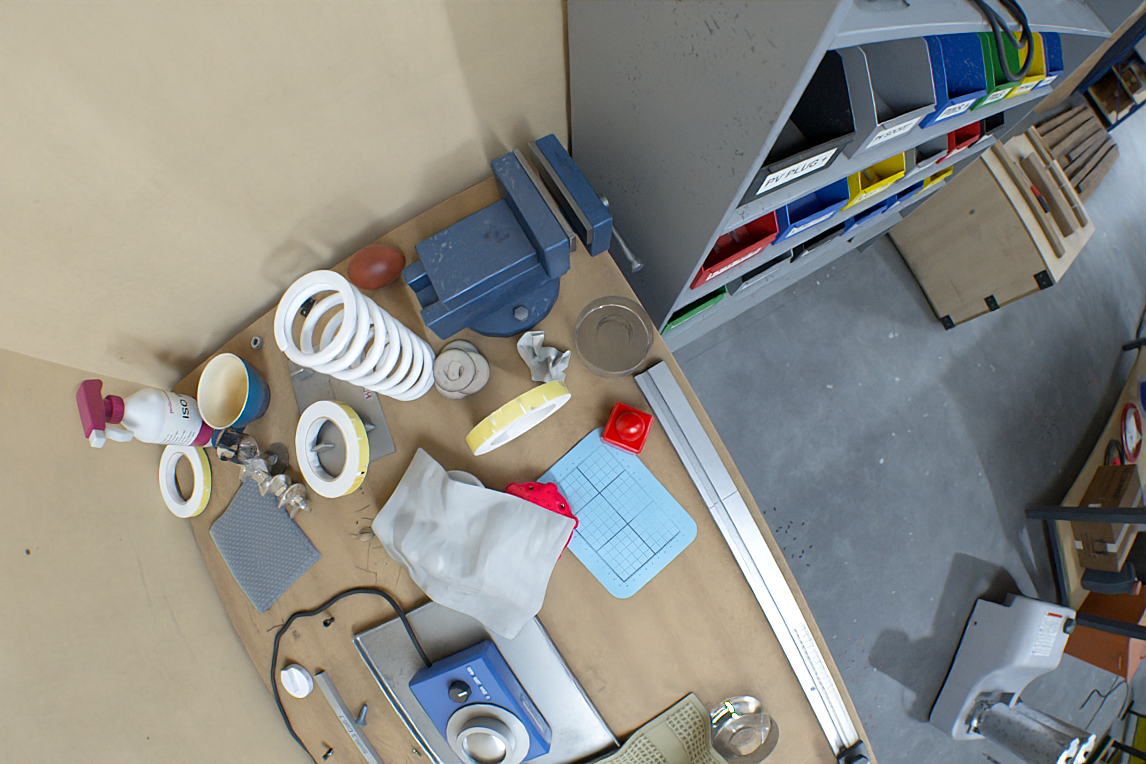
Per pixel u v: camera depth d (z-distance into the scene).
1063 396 1.412
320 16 0.283
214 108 0.296
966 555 1.324
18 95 0.113
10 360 0.274
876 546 1.348
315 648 0.492
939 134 0.450
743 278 0.927
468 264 0.447
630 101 0.408
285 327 0.335
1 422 0.242
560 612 0.501
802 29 0.181
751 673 0.482
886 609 1.308
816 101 0.385
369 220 0.603
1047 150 0.906
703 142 0.342
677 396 0.526
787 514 1.377
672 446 0.526
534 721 0.440
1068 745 0.521
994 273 1.078
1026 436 1.390
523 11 0.397
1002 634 1.053
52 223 0.236
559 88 0.549
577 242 0.572
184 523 0.529
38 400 0.316
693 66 0.288
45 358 0.341
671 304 0.634
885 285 1.499
